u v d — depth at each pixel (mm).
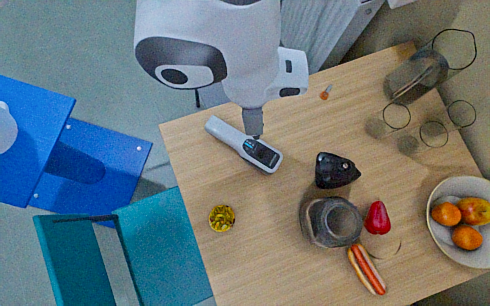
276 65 393
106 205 1443
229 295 725
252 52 331
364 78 866
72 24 1623
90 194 1448
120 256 1417
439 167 830
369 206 794
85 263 746
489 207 741
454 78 829
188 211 755
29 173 844
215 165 784
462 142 849
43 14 1621
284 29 1447
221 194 770
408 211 799
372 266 736
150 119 1556
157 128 1550
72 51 1594
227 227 743
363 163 816
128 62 1607
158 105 1574
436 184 820
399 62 884
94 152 1488
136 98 1572
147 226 1015
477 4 719
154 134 1542
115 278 1397
